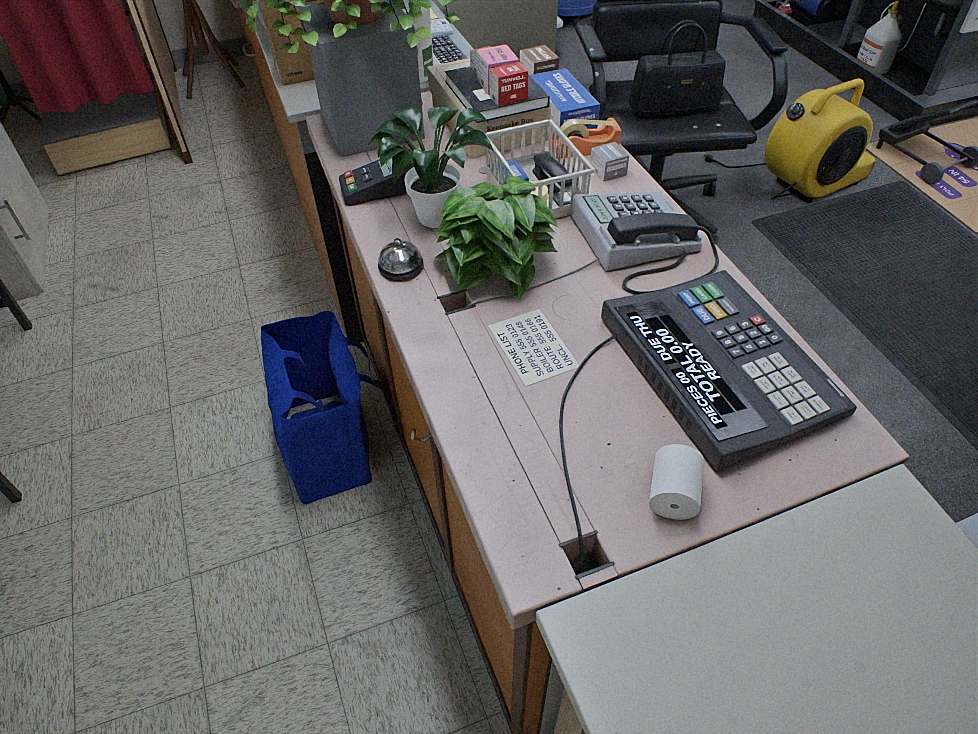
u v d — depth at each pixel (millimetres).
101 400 2236
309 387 2158
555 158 1513
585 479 1023
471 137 1287
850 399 1079
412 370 1164
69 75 2709
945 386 2218
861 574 919
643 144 2310
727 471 1028
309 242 2740
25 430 2161
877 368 2280
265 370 1920
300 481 1888
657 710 814
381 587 1817
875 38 3412
